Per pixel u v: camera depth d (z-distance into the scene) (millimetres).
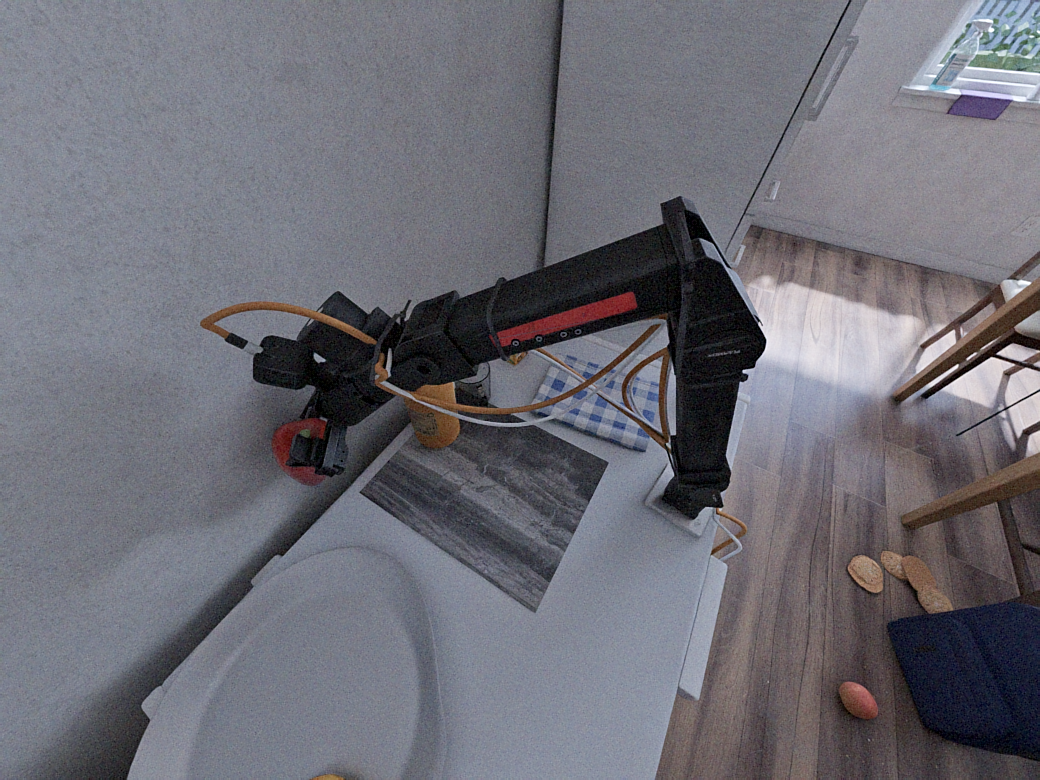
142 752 375
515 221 804
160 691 427
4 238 241
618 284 255
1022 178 2075
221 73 298
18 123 228
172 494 404
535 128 722
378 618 473
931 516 1304
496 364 764
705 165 664
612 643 460
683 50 579
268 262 390
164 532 414
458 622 473
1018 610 893
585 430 647
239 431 442
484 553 526
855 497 1464
